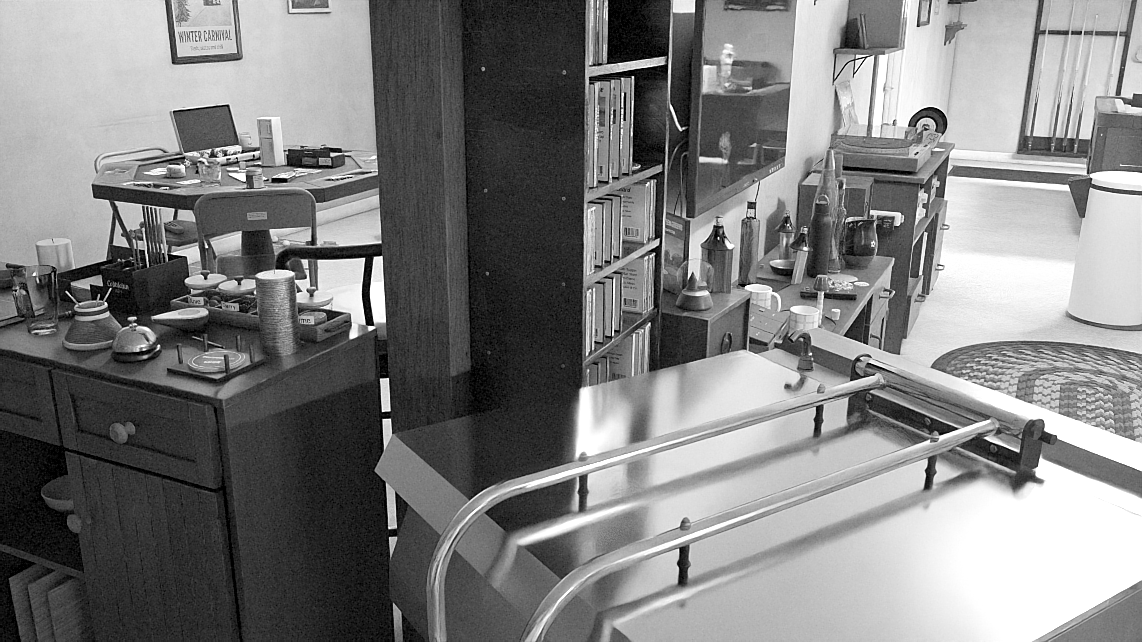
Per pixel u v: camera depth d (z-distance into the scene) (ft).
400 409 6.603
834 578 3.569
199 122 15.064
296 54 20.759
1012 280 18.170
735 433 4.742
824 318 9.925
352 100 22.598
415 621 4.698
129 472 5.824
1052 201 25.196
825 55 14.861
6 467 7.085
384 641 7.198
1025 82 30.245
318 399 6.130
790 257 12.015
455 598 4.395
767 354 5.960
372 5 5.840
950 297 17.122
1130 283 15.308
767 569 3.622
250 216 12.406
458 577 4.411
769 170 11.221
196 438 5.486
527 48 5.735
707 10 8.607
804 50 13.658
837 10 15.165
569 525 3.913
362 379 6.510
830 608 3.394
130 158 15.294
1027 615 3.363
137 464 5.775
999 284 17.913
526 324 6.260
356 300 7.684
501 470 4.360
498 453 4.521
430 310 6.270
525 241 6.096
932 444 4.294
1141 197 14.905
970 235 21.563
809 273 11.393
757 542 3.800
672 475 4.325
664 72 6.793
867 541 3.812
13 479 7.148
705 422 4.862
